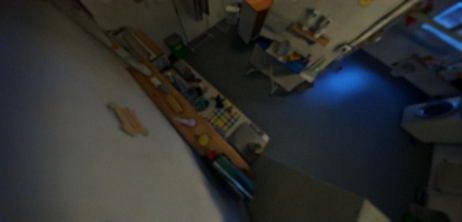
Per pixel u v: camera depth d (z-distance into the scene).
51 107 0.188
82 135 0.199
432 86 2.197
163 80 0.882
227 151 0.689
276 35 1.680
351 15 0.986
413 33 2.032
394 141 1.935
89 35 0.762
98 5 1.323
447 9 1.571
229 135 1.152
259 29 2.550
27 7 0.343
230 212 0.444
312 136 1.979
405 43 2.190
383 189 1.658
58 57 0.301
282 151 1.888
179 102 0.811
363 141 1.941
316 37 1.247
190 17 2.407
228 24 3.121
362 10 0.916
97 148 0.205
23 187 0.102
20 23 0.262
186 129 0.739
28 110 0.155
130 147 0.280
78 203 0.128
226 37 2.919
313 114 2.133
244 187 0.497
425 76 2.208
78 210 0.123
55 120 0.178
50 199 0.112
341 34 1.134
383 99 2.260
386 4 0.801
